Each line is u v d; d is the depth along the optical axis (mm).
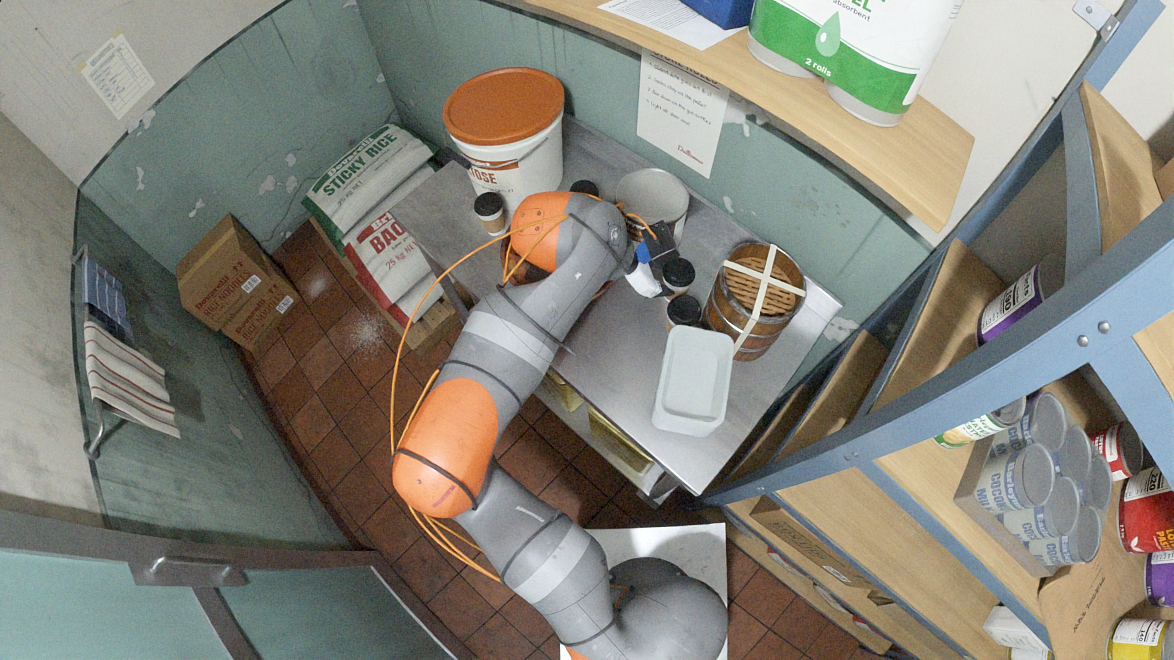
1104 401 470
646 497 1586
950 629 632
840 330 1017
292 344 1927
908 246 704
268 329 1919
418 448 519
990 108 412
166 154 1184
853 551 728
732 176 935
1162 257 98
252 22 1151
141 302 1088
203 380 1282
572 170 1160
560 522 596
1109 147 194
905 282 739
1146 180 185
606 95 1016
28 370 397
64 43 520
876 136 442
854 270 856
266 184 1753
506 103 918
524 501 619
